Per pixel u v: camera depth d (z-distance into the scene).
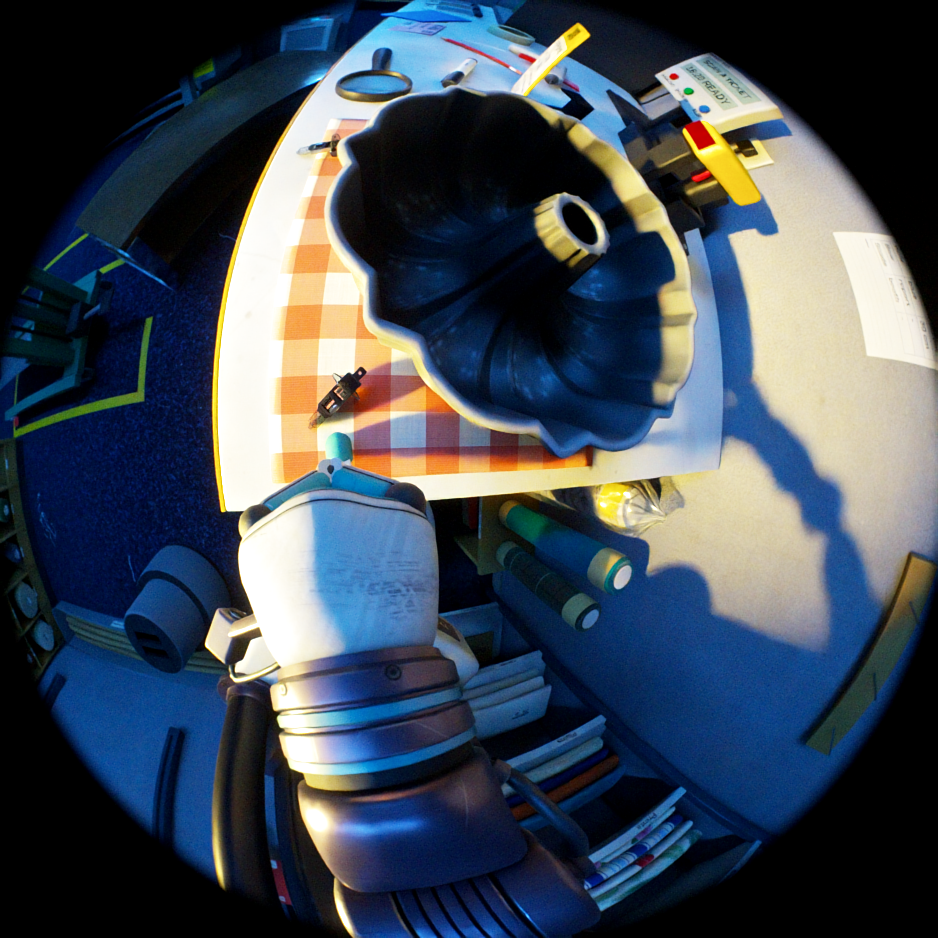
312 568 0.066
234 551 0.884
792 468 0.271
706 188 0.157
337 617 0.063
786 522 0.279
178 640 0.510
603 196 0.166
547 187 0.176
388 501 0.092
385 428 0.196
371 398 0.190
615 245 0.196
